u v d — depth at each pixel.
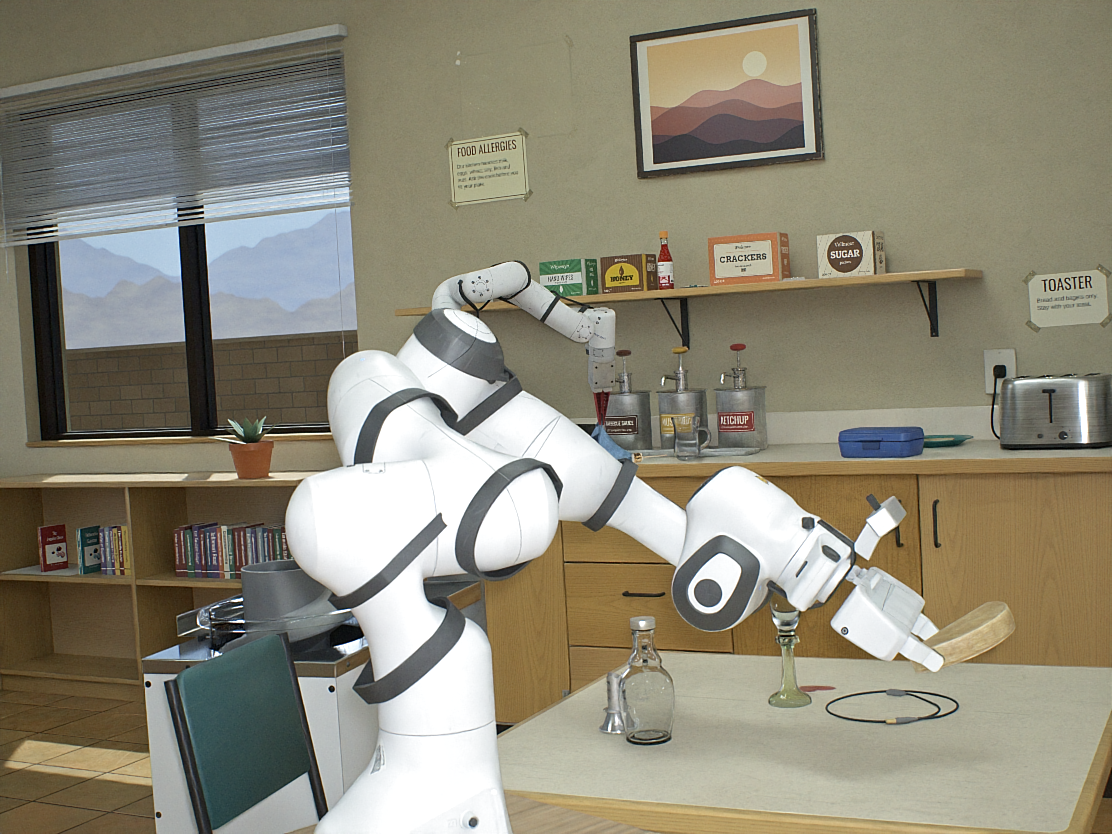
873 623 1.554
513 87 5.066
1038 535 3.808
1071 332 4.288
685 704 2.077
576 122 4.967
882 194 4.514
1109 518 3.725
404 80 5.262
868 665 2.246
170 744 2.764
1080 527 3.759
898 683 2.121
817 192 4.606
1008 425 4.016
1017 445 4.000
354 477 1.359
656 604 4.316
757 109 4.663
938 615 3.941
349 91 5.372
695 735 1.912
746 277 4.548
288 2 5.469
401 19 5.251
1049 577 3.802
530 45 5.026
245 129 5.545
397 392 1.511
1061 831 1.468
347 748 2.680
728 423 4.502
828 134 4.578
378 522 1.341
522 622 4.524
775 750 1.821
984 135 4.363
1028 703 1.964
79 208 5.966
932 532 3.934
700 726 1.955
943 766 1.710
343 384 1.563
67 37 5.980
